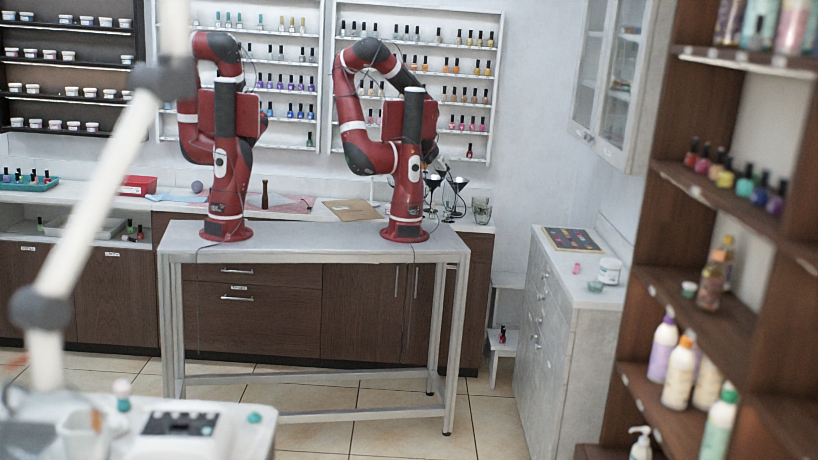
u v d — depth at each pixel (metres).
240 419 1.697
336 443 2.901
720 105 1.800
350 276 3.284
